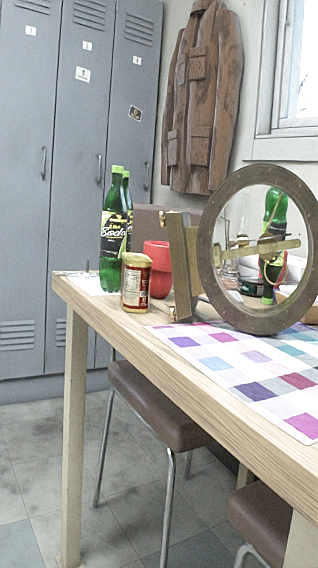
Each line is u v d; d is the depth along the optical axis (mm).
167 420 1010
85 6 1939
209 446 1881
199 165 1748
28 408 2047
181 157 1889
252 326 741
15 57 1802
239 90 1654
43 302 2058
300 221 1425
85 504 1459
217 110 1654
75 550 1172
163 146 2036
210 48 1685
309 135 1377
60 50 1909
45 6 1831
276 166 700
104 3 1987
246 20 1645
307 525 408
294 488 379
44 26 1849
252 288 1055
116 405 2204
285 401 497
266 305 993
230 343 687
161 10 2165
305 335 779
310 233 709
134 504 1493
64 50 1920
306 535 409
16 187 1900
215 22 1670
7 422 1896
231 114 1633
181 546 1321
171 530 1387
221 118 1640
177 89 1892
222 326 776
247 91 1636
